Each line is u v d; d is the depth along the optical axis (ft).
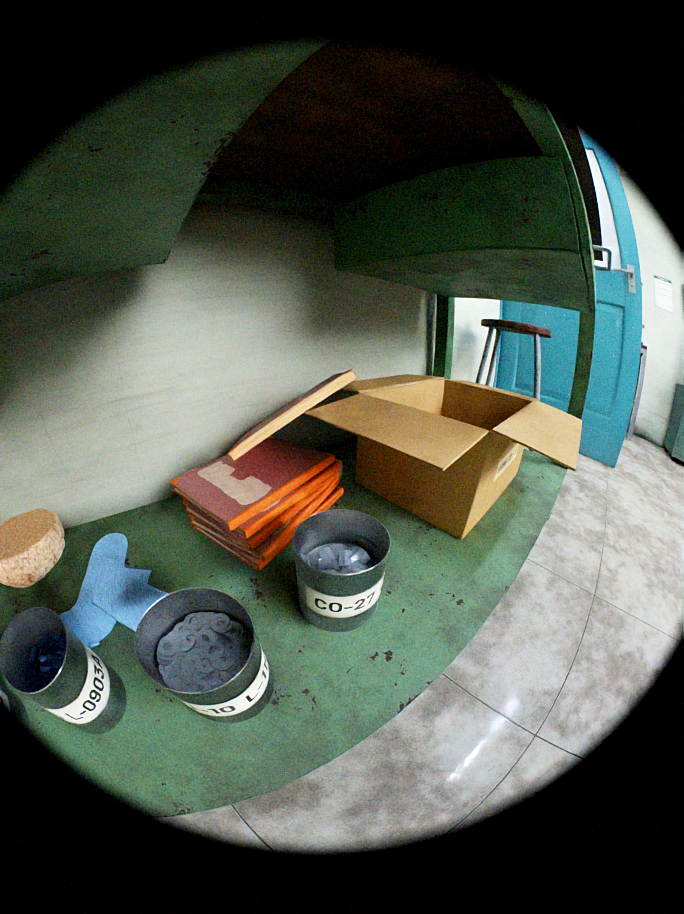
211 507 1.178
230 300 1.650
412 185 0.975
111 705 0.427
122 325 1.296
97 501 1.495
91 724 0.321
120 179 0.302
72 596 0.854
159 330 1.450
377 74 0.294
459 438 1.061
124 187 0.341
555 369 3.652
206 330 1.632
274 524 1.261
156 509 1.599
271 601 1.043
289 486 1.356
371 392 1.762
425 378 2.247
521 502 1.595
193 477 1.409
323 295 2.040
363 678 0.718
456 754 0.615
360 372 2.535
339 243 1.534
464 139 0.596
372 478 1.803
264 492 1.288
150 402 1.566
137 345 1.398
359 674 0.734
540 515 1.437
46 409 1.130
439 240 1.016
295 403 1.487
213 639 0.640
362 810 0.406
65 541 1.182
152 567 1.149
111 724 0.385
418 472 1.487
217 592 0.692
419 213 1.029
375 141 0.770
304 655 0.812
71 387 1.208
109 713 0.400
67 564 1.026
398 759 0.664
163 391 1.597
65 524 1.360
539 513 1.458
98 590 0.900
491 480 1.357
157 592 1.002
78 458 1.348
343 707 0.618
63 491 1.317
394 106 0.479
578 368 1.678
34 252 0.400
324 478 1.574
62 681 0.303
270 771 0.392
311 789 0.536
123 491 1.604
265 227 1.565
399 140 0.732
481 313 3.637
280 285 1.810
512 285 1.372
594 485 2.629
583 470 3.037
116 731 0.377
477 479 1.197
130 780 0.216
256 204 1.340
